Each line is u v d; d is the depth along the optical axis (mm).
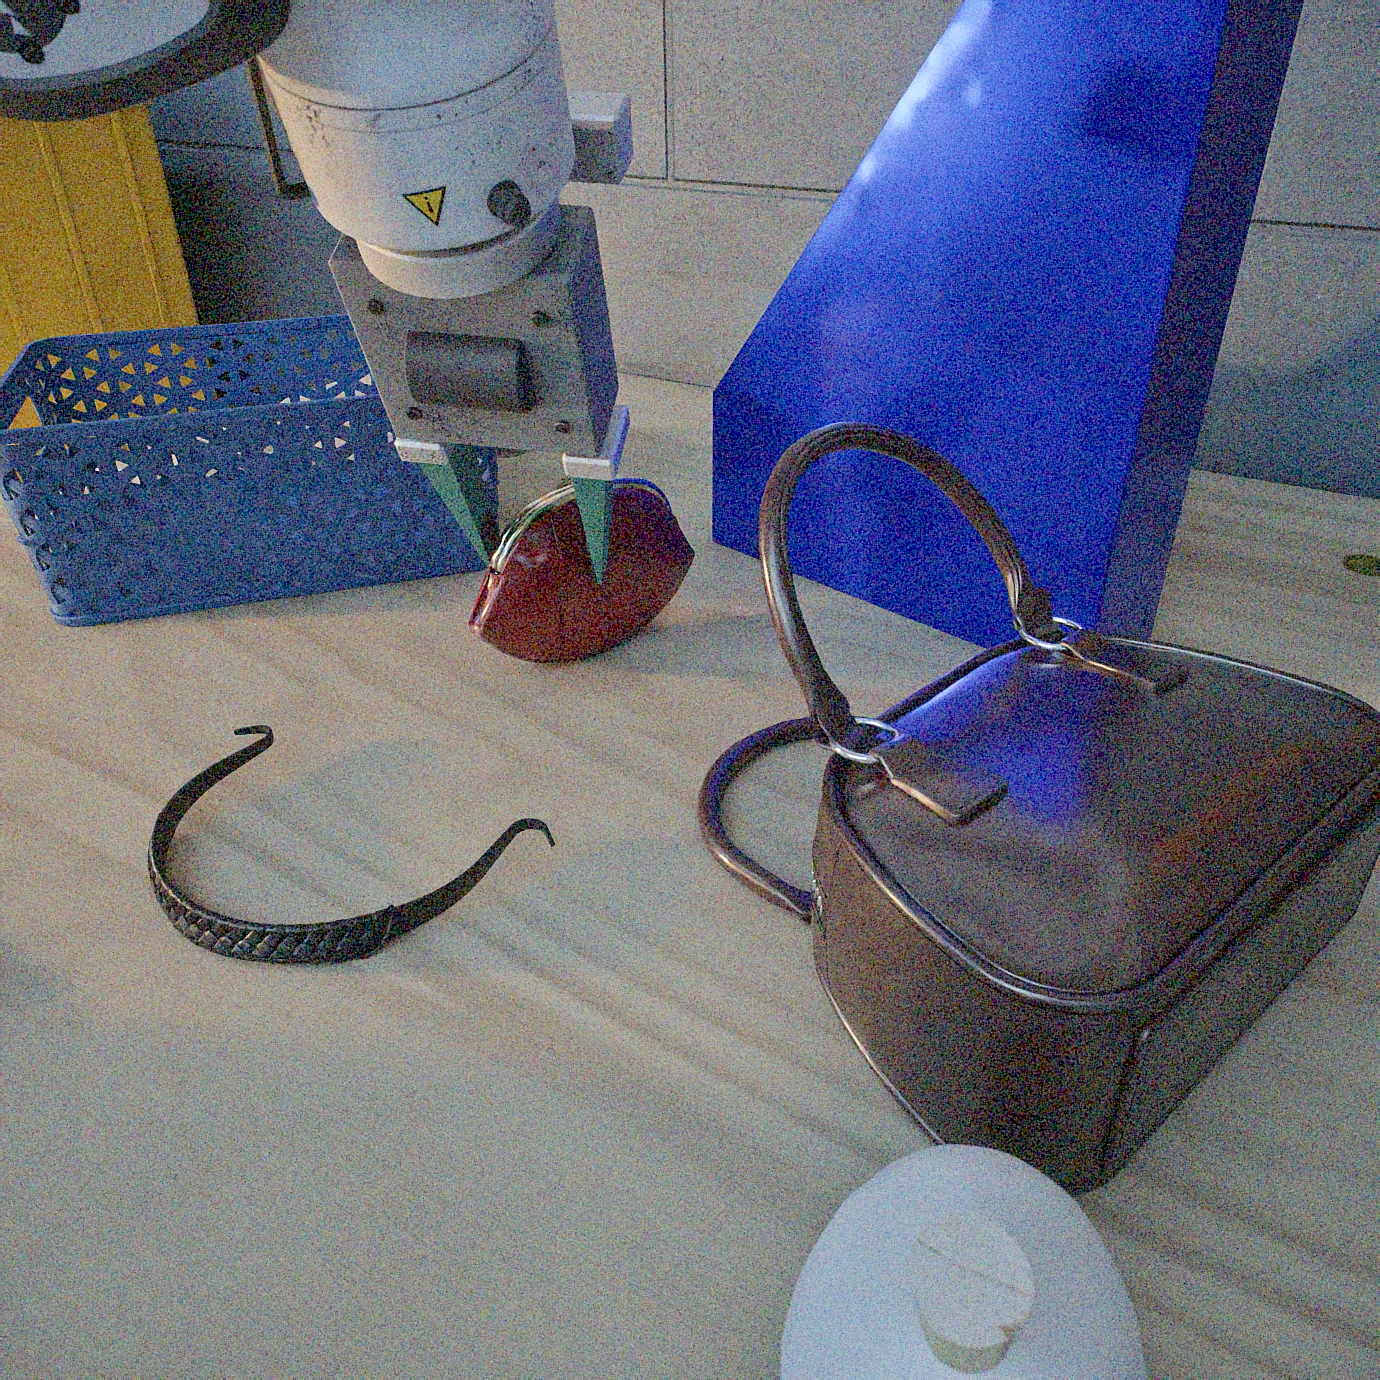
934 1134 331
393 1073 361
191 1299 299
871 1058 352
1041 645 420
